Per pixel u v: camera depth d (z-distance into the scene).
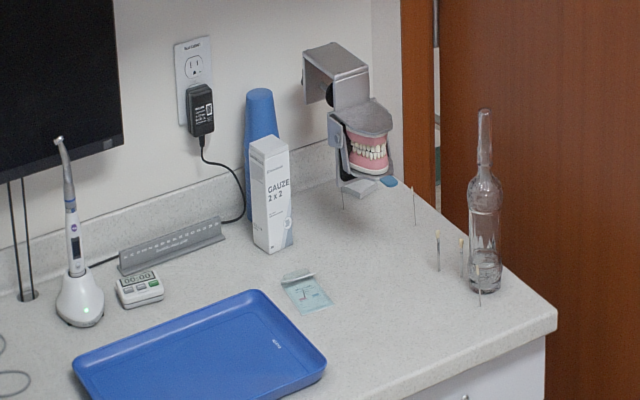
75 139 2.304
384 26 2.649
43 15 2.220
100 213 2.435
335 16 2.572
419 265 2.376
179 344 2.212
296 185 2.618
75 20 2.250
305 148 2.608
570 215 2.397
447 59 2.694
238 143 2.539
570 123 2.350
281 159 2.397
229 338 2.218
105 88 2.308
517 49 2.462
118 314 2.301
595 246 2.343
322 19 2.560
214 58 2.469
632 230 2.239
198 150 2.501
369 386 2.098
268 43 2.516
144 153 2.448
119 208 2.451
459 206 2.749
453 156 2.737
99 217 2.432
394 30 2.663
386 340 2.196
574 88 2.322
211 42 2.458
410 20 2.668
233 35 2.477
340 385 2.105
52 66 2.250
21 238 2.370
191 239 2.461
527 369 2.273
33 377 2.162
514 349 2.246
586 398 2.445
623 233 2.263
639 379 2.287
